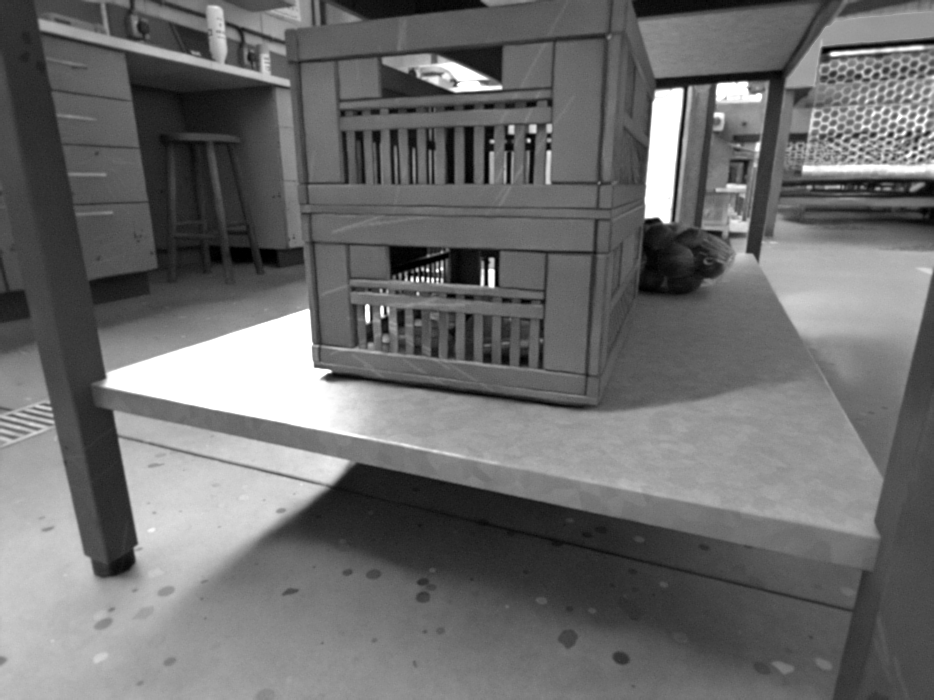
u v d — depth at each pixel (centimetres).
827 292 227.8
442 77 359.3
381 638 54.7
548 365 50.3
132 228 208.2
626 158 54.4
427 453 43.8
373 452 45.9
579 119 44.0
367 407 51.9
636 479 39.3
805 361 65.2
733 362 64.9
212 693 48.8
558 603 59.2
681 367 63.1
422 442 44.9
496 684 49.6
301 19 367.3
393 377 56.5
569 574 63.6
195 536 70.5
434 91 78.4
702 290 108.5
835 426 47.8
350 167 52.3
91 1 223.0
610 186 44.4
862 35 355.5
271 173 280.6
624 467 40.9
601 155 44.6
